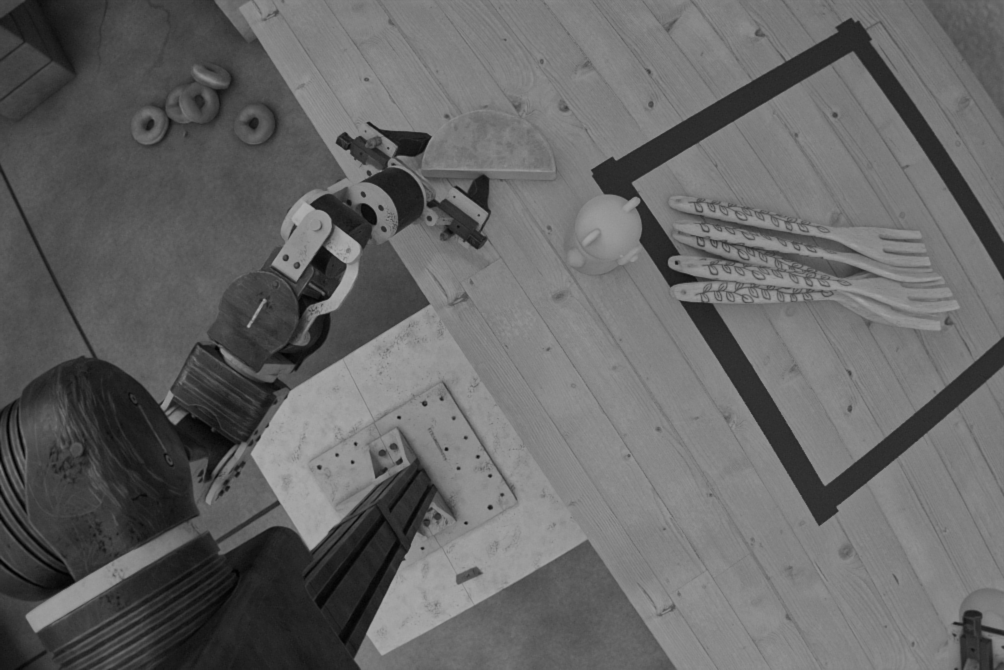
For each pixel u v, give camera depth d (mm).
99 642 241
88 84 1489
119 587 247
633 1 676
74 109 1487
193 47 1491
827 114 671
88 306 1468
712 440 658
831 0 676
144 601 252
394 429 964
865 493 655
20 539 245
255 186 1477
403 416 977
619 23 675
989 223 666
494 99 671
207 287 1469
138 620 248
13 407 263
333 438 986
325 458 975
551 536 980
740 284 621
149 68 1490
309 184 1477
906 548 653
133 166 1480
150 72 1489
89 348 1470
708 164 669
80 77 1490
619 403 660
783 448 657
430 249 666
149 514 267
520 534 980
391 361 990
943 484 655
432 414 977
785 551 654
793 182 668
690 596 652
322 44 674
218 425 486
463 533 970
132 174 1480
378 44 674
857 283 613
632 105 671
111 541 254
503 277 665
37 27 1401
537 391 660
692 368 661
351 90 672
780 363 661
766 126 670
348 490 973
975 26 848
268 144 1481
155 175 1479
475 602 976
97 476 249
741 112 670
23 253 1474
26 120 1487
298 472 984
